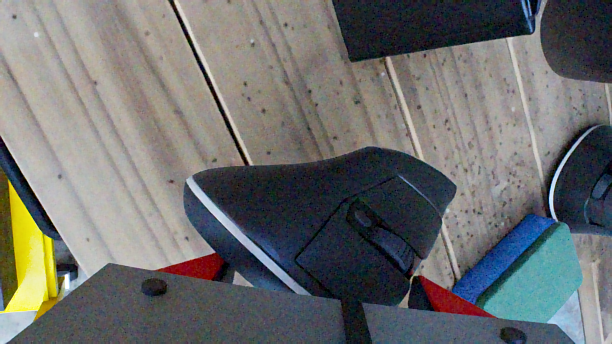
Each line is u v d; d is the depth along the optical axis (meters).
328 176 0.152
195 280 0.103
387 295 0.145
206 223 0.135
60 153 0.188
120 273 0.101
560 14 0.269
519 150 0.295
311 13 0.223
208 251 0.221
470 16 0.143
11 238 0.742
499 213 0.297
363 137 0.246
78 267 1.011
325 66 0.231
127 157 0.199
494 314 0.265
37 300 0.785
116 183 0.199
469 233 0.288
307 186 0.146
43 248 0.778
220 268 0.145
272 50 0.219
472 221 0.288
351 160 0.161
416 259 0.155
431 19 0.161
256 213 0.134
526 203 0.306
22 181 0.248
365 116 0.244
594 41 0.247
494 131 0.283
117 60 0.191
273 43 0.218
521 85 0.288
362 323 0.088
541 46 0.291
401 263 0.146
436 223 0.163
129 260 0.207
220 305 0.093
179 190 0.211
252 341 0.081
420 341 0.087
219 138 0.215
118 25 0.189
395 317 0.097
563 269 0.287
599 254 0.356
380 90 0.246
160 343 0.076
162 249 0.212
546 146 0.306
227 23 0.208
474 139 0.277
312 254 0.134
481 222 0.291
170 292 0.095
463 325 0.096
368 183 0.153
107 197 0.199
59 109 0.185
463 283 0.284
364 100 0.243
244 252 0.130
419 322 0.096
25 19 0.174
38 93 0.181
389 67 0.246
